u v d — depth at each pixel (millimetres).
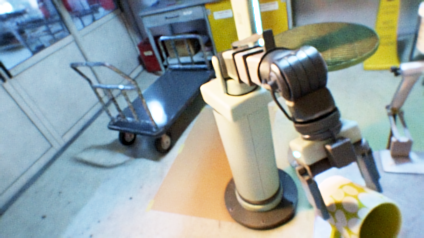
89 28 3122
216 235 1589
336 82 2521
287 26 2663
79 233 1866
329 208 411
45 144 2672
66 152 2759
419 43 608
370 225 421
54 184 2382
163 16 3008
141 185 2091
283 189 1668
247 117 1178
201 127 2499
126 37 3737
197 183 1958
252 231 1551
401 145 675
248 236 1533
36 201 2259
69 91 2932
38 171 2603
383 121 1970
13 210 2243
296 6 3065
